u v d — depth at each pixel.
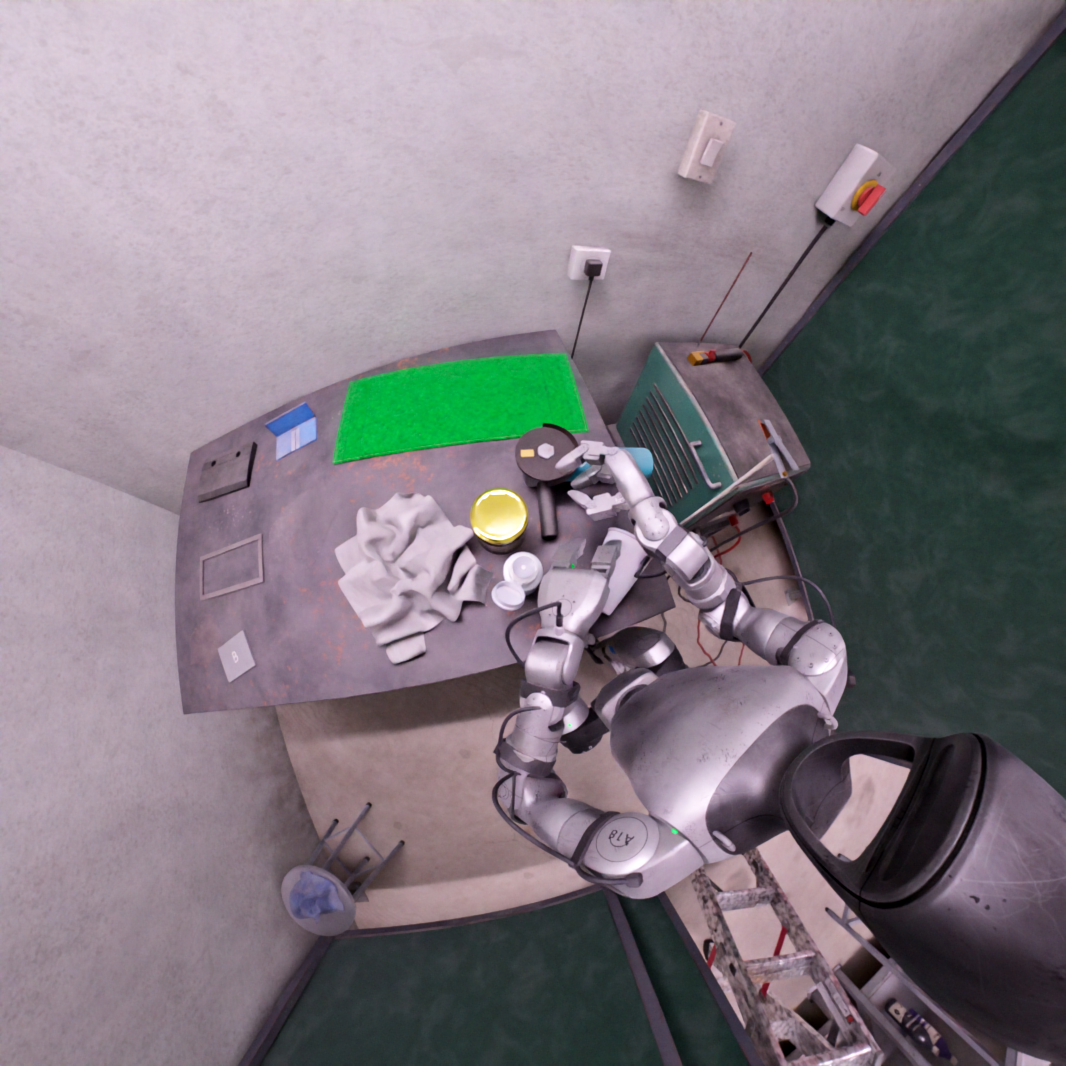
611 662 0.908
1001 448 0.355
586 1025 0.308
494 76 0.199
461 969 0.482
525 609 0.536
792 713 0.204
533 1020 0.333
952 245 0.308
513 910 0.708
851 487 0.860
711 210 0.446
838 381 0.783
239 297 0.351
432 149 0.273
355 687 0.465
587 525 0.588
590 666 1.262
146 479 0.561
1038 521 0.304
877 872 0.058
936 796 0.061
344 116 0.195
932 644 0.578
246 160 0.189
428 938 0.598
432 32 0.144
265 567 0.507
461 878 0.887
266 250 0.308
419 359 0.681
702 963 0.389
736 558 1.454
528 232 0.474
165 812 0.394
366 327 0.572
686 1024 0.275
